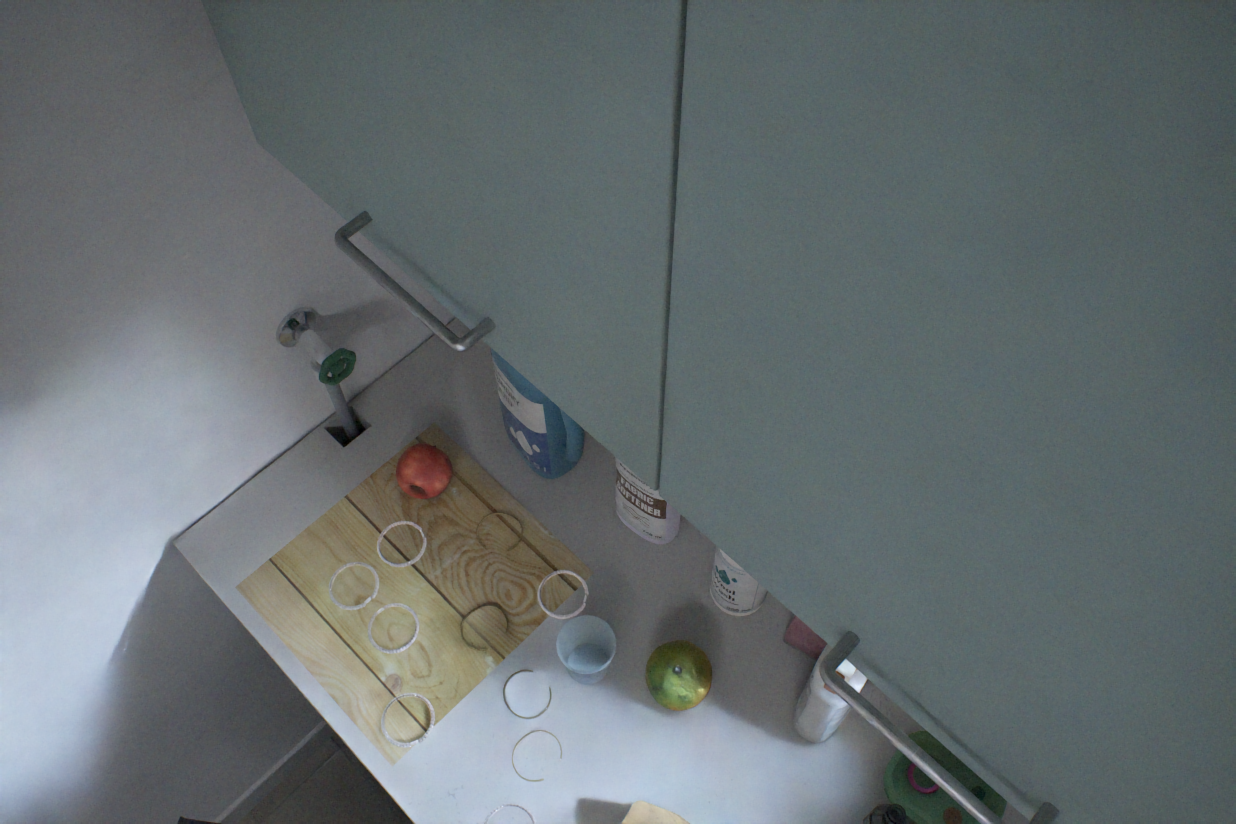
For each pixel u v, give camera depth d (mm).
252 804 2122
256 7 830
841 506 648
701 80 490
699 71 487
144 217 1078
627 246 639
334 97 829
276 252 1247
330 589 1385
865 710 723
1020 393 466
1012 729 667
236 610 1378
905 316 490
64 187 991
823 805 1253
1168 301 378
